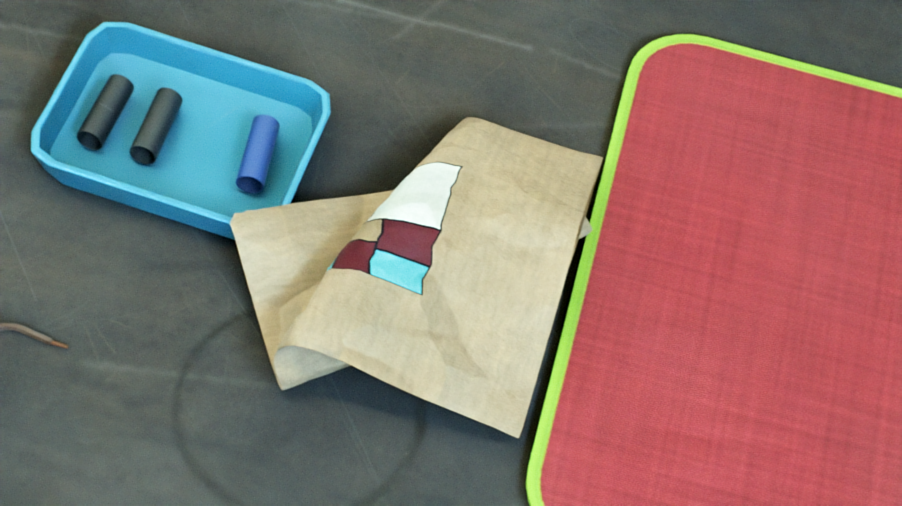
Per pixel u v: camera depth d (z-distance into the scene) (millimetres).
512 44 768
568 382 675
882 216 734
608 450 661
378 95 745
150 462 643
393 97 746
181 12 758
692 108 754
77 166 705
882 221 733
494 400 657
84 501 632
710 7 793
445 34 767
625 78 765
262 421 656
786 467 665
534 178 701
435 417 665
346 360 642
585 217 705
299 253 679
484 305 669
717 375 684
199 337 673
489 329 667
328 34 760
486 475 654
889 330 704
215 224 686
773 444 670
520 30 773
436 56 760
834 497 660
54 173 693
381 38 762
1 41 739
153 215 700
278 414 659
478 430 664
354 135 733
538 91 756
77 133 703
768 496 657
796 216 729
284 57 751
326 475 647
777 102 761
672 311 697
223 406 658
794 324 700
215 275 689
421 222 678
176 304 680
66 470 637
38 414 648
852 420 679
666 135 745
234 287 687
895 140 757
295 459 650
